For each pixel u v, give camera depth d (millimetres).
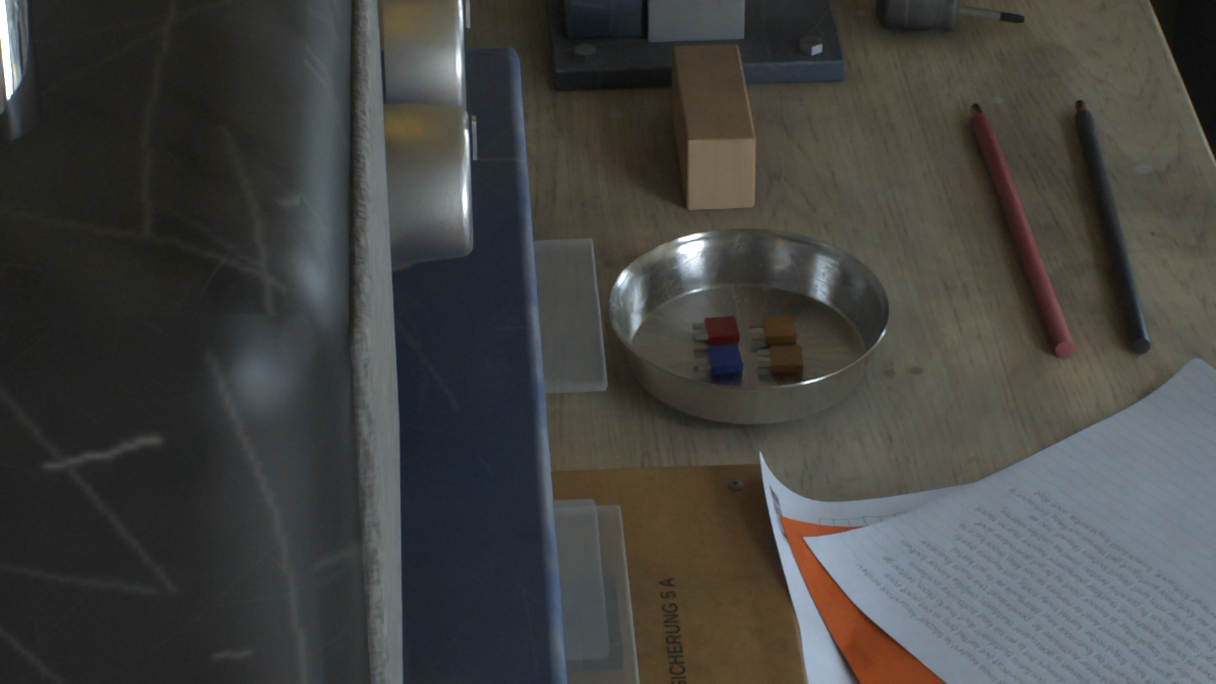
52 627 382
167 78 396
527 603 557
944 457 1658
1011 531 1600
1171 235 1830
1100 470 1645
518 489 583
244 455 372
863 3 2052
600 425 1682
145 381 365
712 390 1646
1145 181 1877
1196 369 1702
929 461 1656
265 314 368
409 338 623
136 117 389
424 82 590
